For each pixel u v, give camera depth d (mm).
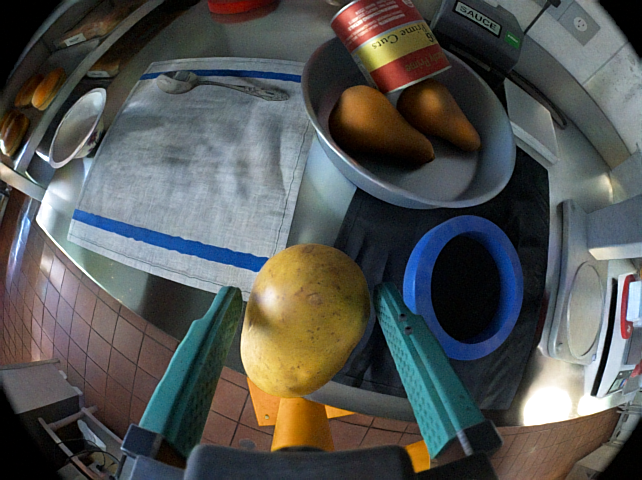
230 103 267
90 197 224
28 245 913
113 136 243
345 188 258
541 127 303
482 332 236
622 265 309
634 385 247
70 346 861
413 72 190
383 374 222
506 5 244
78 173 228
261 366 123
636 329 198
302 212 248
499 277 255
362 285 134
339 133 226
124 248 219
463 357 206
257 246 236
